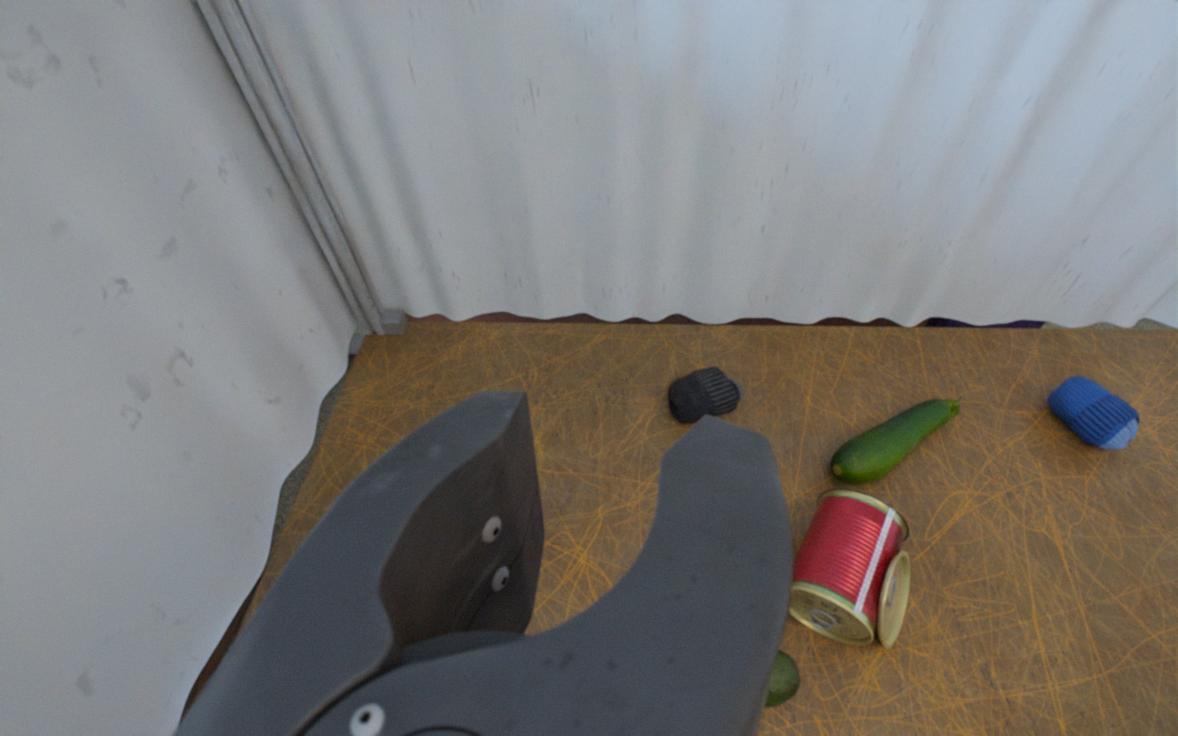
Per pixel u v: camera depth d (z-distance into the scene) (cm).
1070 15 52.1
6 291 37.6
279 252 65.5
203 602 55.6
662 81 58.8
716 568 9.3
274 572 62.8
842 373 77.4
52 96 40.0
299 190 66.7
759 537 9.9
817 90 59.2
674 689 7.6
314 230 71.0
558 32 56.6
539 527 17.6
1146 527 62.1
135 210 46.7
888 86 57.7
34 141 39.3
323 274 77.0
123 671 48.0
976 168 64.3
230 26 53.3
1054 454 68.2
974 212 67.8
